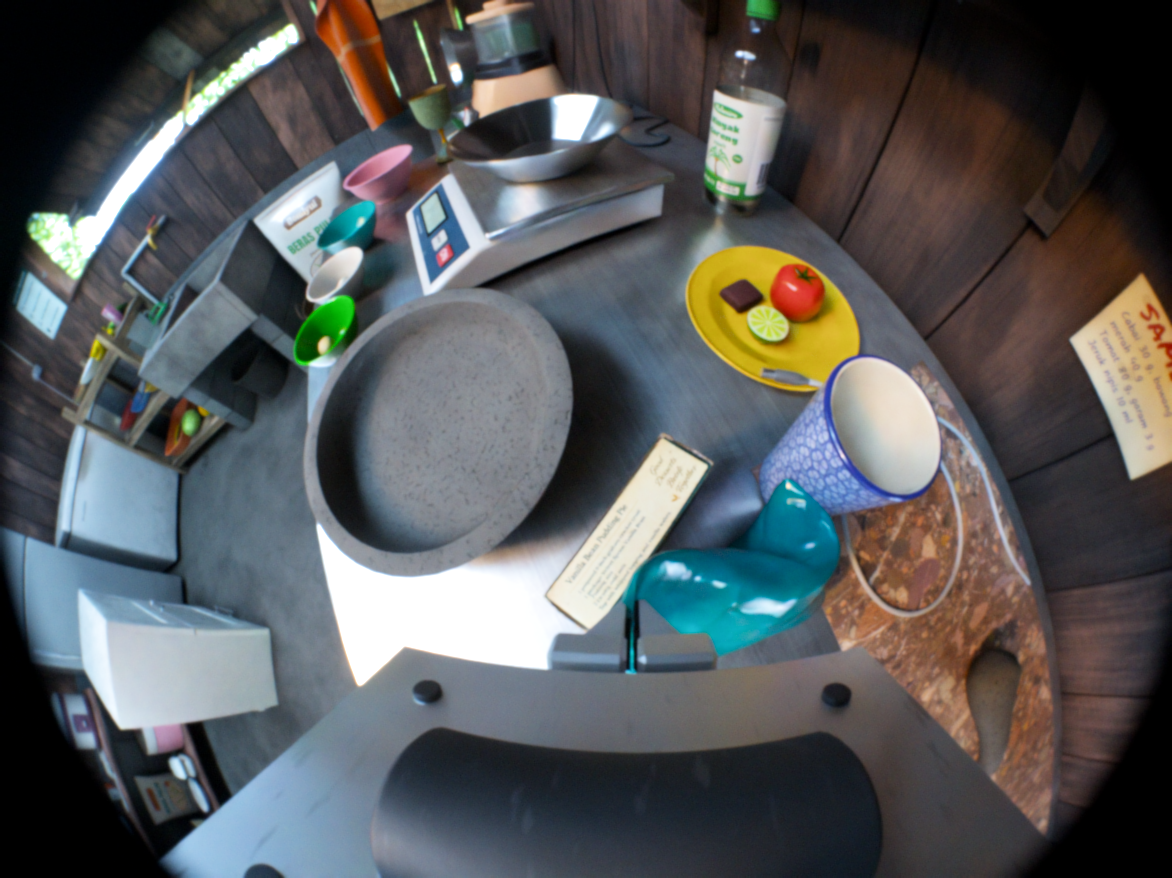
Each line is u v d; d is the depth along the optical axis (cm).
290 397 133.9
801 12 16.8
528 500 20.9
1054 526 17.2
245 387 118.3
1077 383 12.6
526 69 34.2
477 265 32.3
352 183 44.0
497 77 34.4
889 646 20.4
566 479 27.8
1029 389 18.5
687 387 29.9
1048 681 13.1
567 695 5.8
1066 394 14.1
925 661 19.1
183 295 79.3
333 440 25.6
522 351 27.9
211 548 107.9
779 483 19.9
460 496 24.9
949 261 22.8
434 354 29.6
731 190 34.2
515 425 26.5
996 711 12.1
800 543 18.6
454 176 35.4
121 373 75.7
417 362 29.5
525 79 35.4
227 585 101.0
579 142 35.1
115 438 70.8
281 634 93.8
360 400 28.0
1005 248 15.8
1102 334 8.4
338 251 38.6
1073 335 11.8
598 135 33.3
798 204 39.1
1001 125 8.9
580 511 26.8
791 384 26.9
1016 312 17.4
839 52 17.8
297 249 101.3
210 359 87.5
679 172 43.0
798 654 21.5
